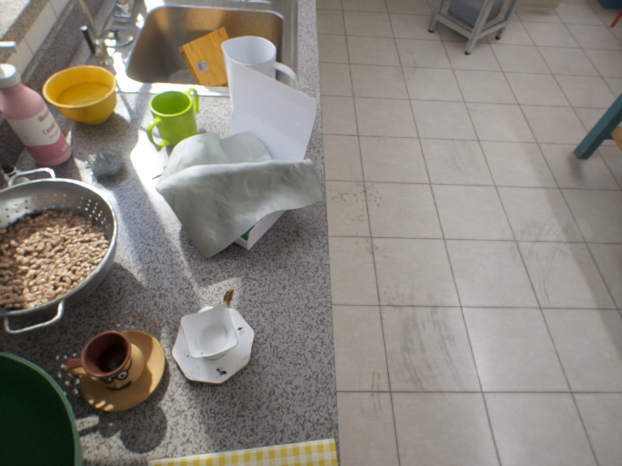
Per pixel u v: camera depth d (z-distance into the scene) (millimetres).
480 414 1433
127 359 490
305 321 616
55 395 448
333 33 2797
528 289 1736
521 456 1365
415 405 1437
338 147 2158
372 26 2882
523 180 2106
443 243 1845
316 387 562
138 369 526
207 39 1058
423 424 1403
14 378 469
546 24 3060
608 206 2041
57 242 604
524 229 1922
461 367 1525
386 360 1522
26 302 550
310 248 691
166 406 536
